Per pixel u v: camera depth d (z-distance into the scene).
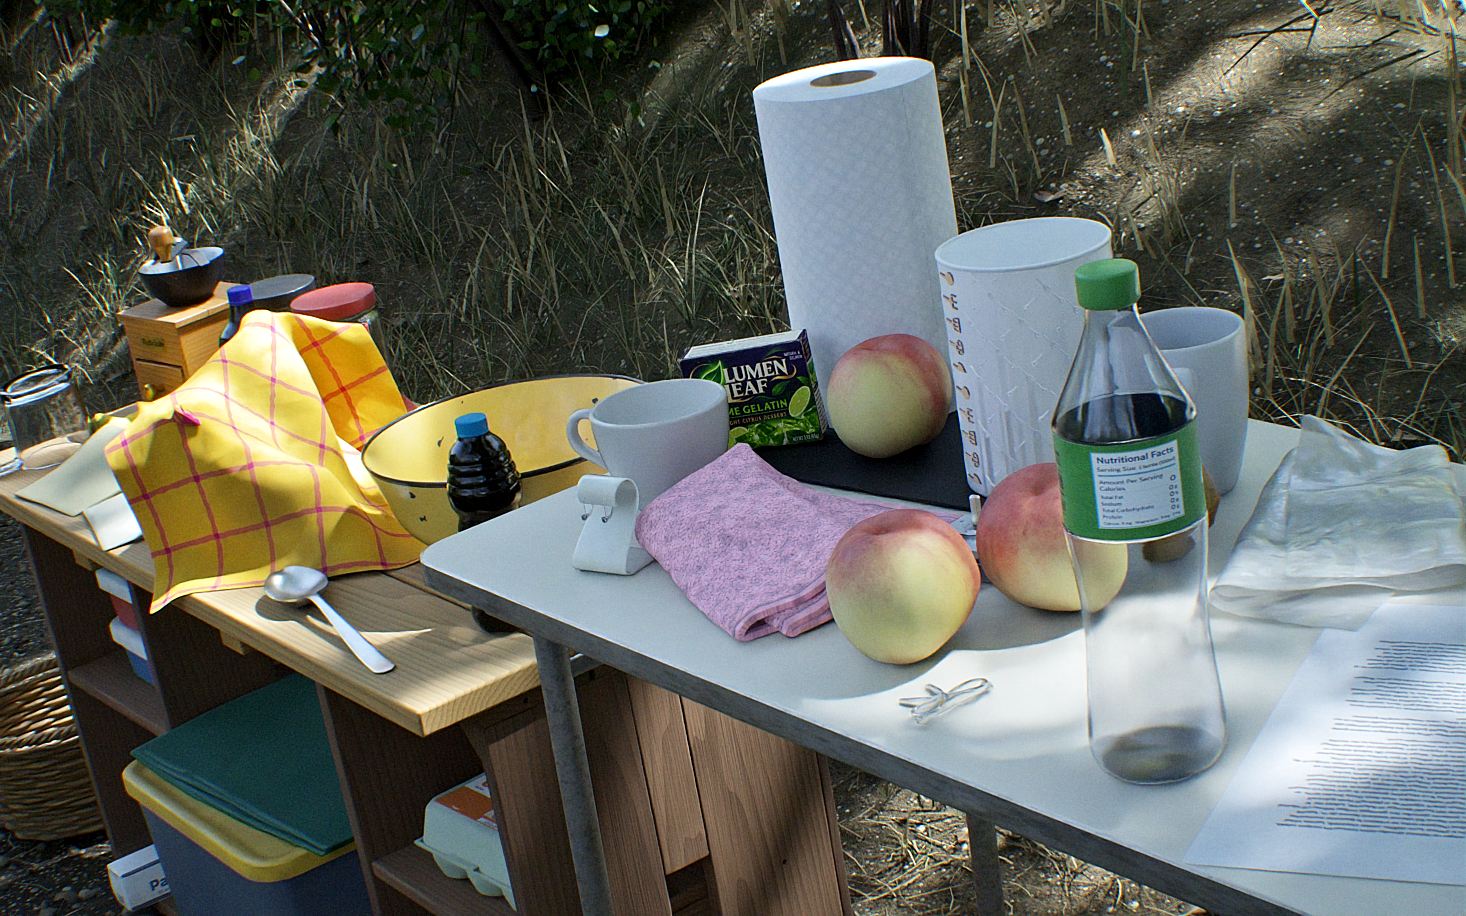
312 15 4.400
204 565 2.104
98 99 5.358
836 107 1.616
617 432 1.570
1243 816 1.113
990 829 1.900
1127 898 2.310
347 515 2.072
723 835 1.970
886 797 2.588
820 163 1.633
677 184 3.615
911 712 1.263
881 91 1.616
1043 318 1.472
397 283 3.993
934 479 1.582
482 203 3.963
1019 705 1.264
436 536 1.957
